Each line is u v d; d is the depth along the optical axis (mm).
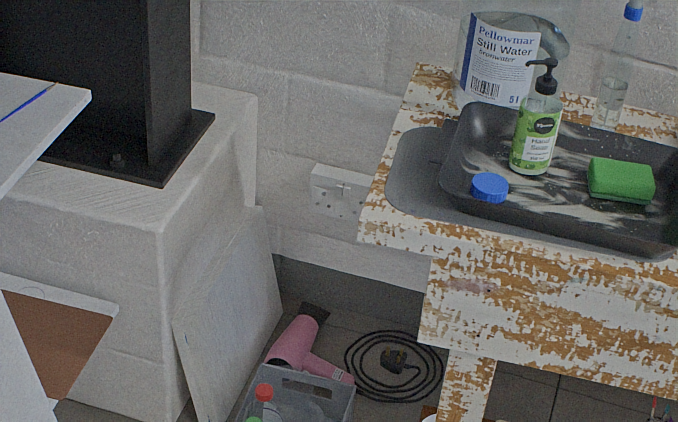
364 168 2263
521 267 1486
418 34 1997
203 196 2056
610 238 1445
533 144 1534
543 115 1496
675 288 1440
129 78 1960
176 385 2230
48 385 1868
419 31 1992
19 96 1624
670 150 1584
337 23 2038
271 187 2379
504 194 1524
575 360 1584
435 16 1960
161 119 1947
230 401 2321
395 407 2369
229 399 2315
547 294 1509
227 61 2180
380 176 1569
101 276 2018
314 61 2115
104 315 1992
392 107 2134
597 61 1914
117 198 1943
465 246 1485
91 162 1988
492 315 1564
